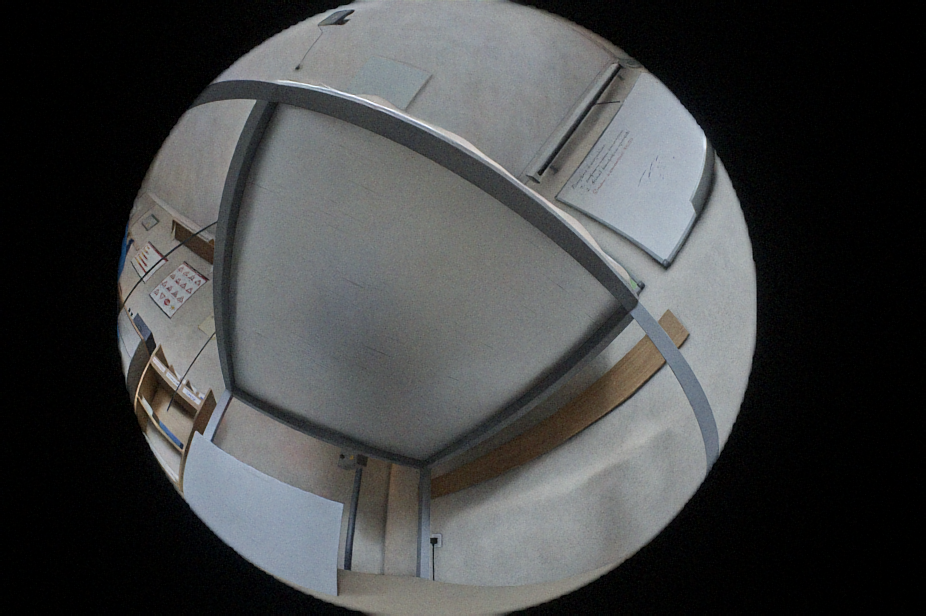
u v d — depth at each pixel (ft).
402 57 4.266
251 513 0.663
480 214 1.410
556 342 1.972
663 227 1.942
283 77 4.044
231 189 1.114
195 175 5.398
